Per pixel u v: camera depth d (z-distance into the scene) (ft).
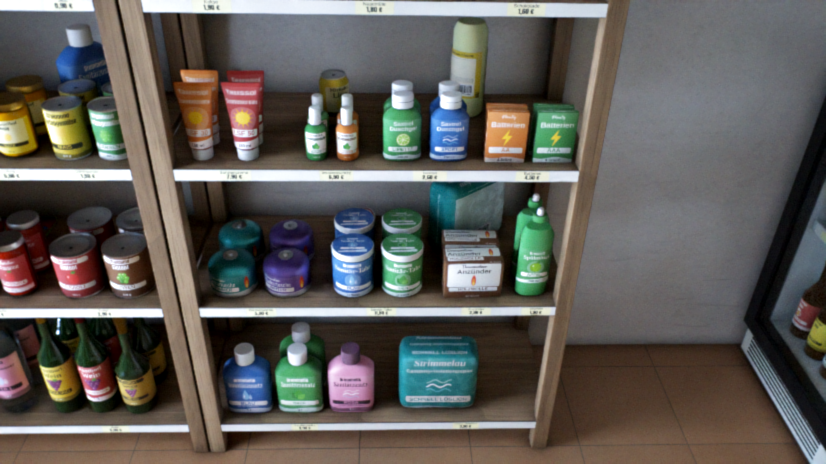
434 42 5.669
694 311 7.328
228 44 5.625
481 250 5.502
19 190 6.293
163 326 7.090
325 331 7.081
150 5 4.114
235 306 5.396
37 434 6.404
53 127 4.649
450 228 5.793
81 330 5.729
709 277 7.086
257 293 5.529
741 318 7.402
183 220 4.954
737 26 5.675
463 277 5.430
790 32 5.716
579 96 5.965
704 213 6.659
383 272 5.497
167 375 6.533
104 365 5.930
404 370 5.981
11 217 5.476
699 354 7.448
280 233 5.755
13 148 4.718
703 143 6.249
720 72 5.887
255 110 4.683
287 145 5.029
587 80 5.888
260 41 5.620
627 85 5.924
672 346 7.540
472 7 4.179
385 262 5.413
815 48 5.797
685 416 6.745
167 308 5.362
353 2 4.141
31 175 4.701
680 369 7.260
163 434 6.435
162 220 4.964
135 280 5.377
